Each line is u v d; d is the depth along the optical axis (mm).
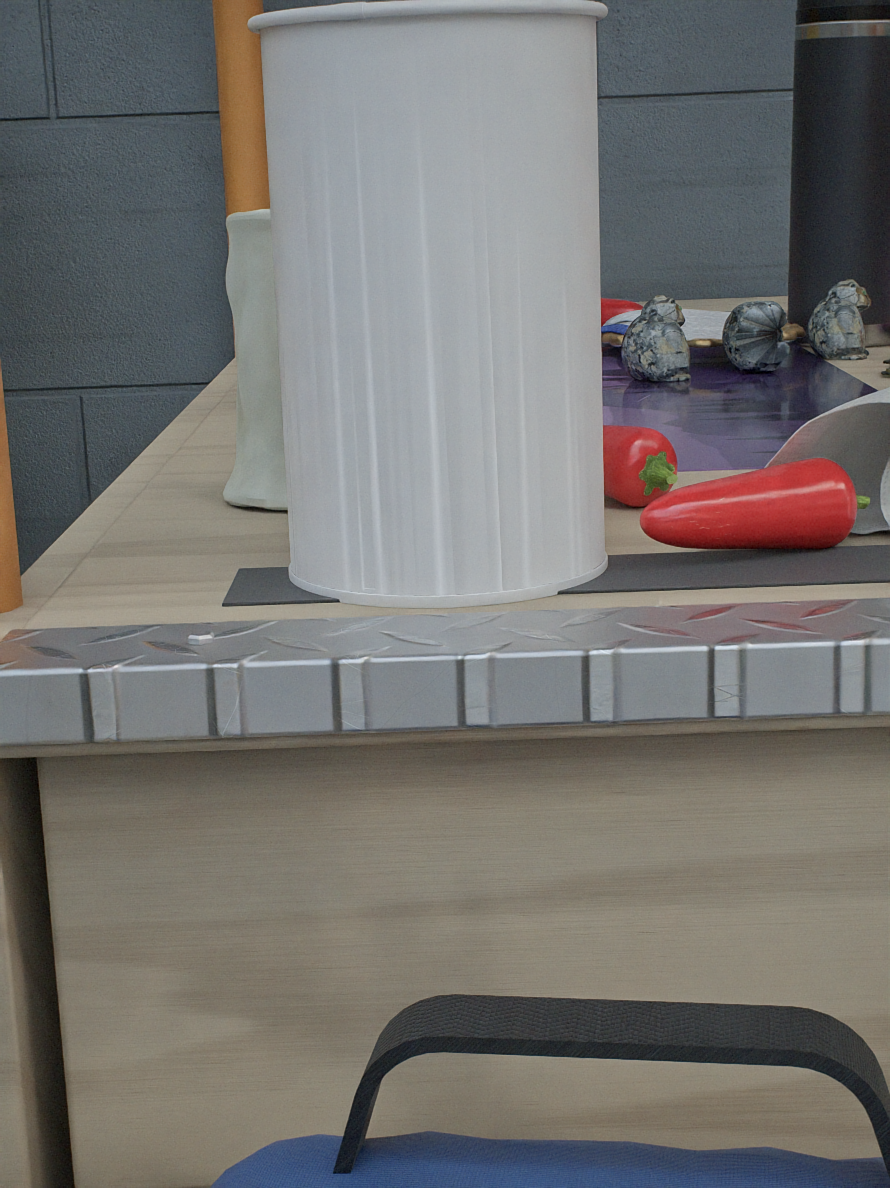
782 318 1081
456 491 567
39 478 1660
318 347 572
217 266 1618
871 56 1167
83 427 1650
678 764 546
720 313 1224
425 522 569
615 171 1600
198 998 563
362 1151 459
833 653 515
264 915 557
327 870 553
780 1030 431
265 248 721
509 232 554
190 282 1621
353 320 561
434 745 545
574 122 564
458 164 545
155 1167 576
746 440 859
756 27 1573
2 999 552
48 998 598
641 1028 434
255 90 1512
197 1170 576
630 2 1569
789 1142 574
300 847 552
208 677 516
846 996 563
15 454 1656
